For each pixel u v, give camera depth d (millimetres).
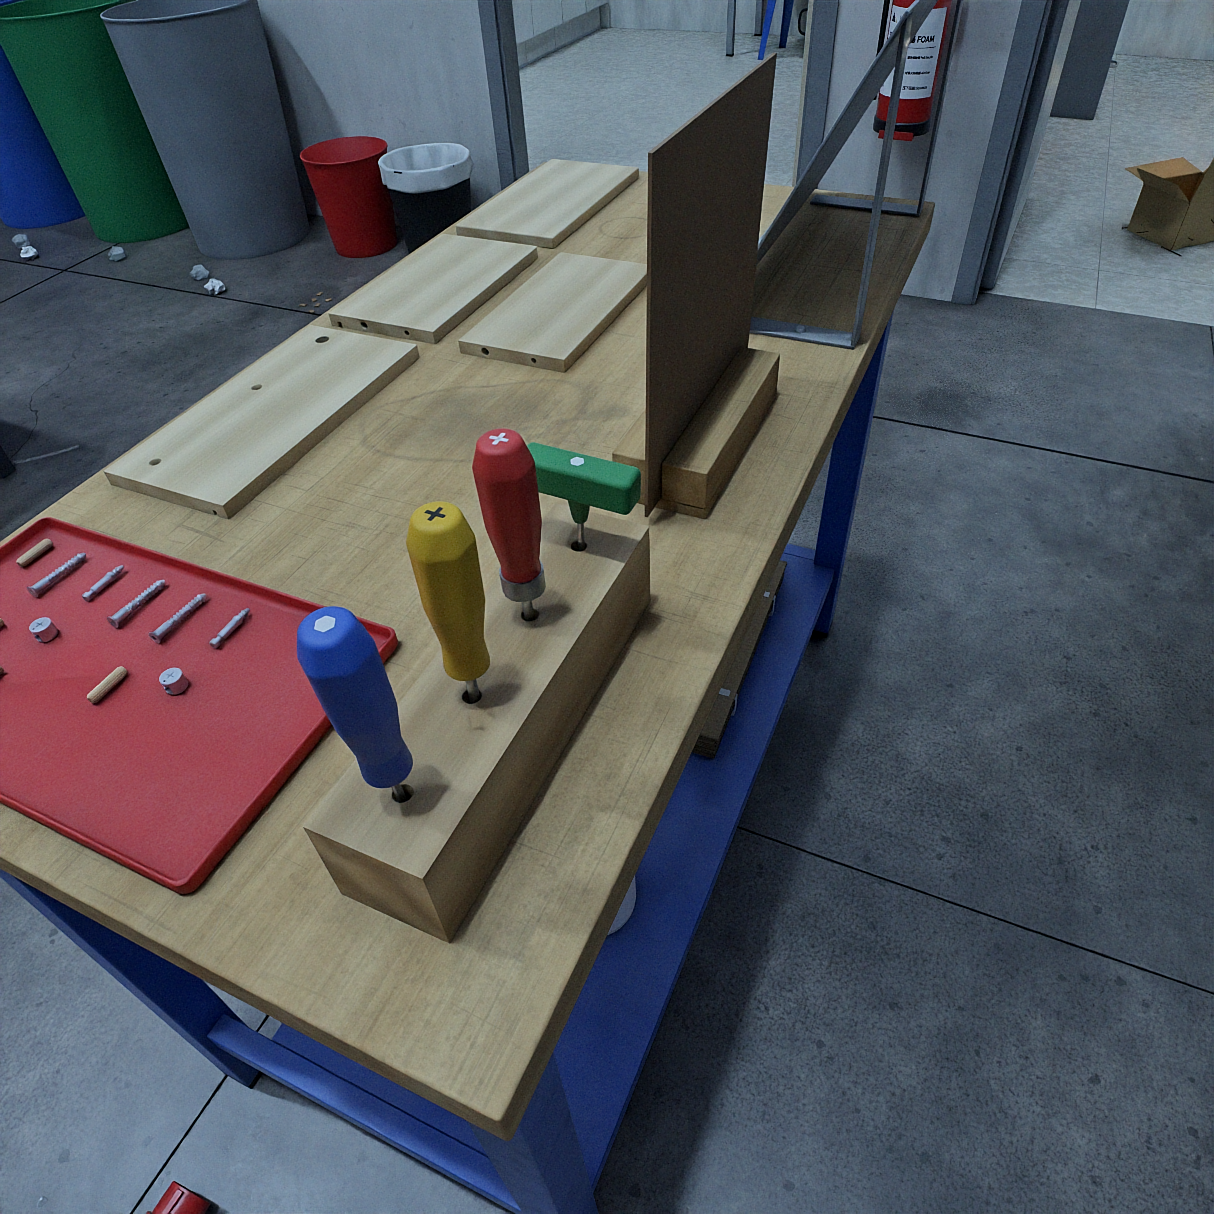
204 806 504
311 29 2934
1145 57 4730
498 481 421
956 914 1257
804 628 1440
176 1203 987
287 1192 1041
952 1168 1028
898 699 1549
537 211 1136
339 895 463
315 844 424
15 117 3264
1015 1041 1128
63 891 473
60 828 485
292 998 424
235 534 693
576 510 526
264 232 3133
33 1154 1080
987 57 2207
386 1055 403
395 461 757
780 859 1335
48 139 3143
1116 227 3025
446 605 400
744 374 749
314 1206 1030
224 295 2945
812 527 1906
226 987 451
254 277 3043
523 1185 660
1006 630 1658
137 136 3136
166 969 915
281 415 793
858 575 1788
